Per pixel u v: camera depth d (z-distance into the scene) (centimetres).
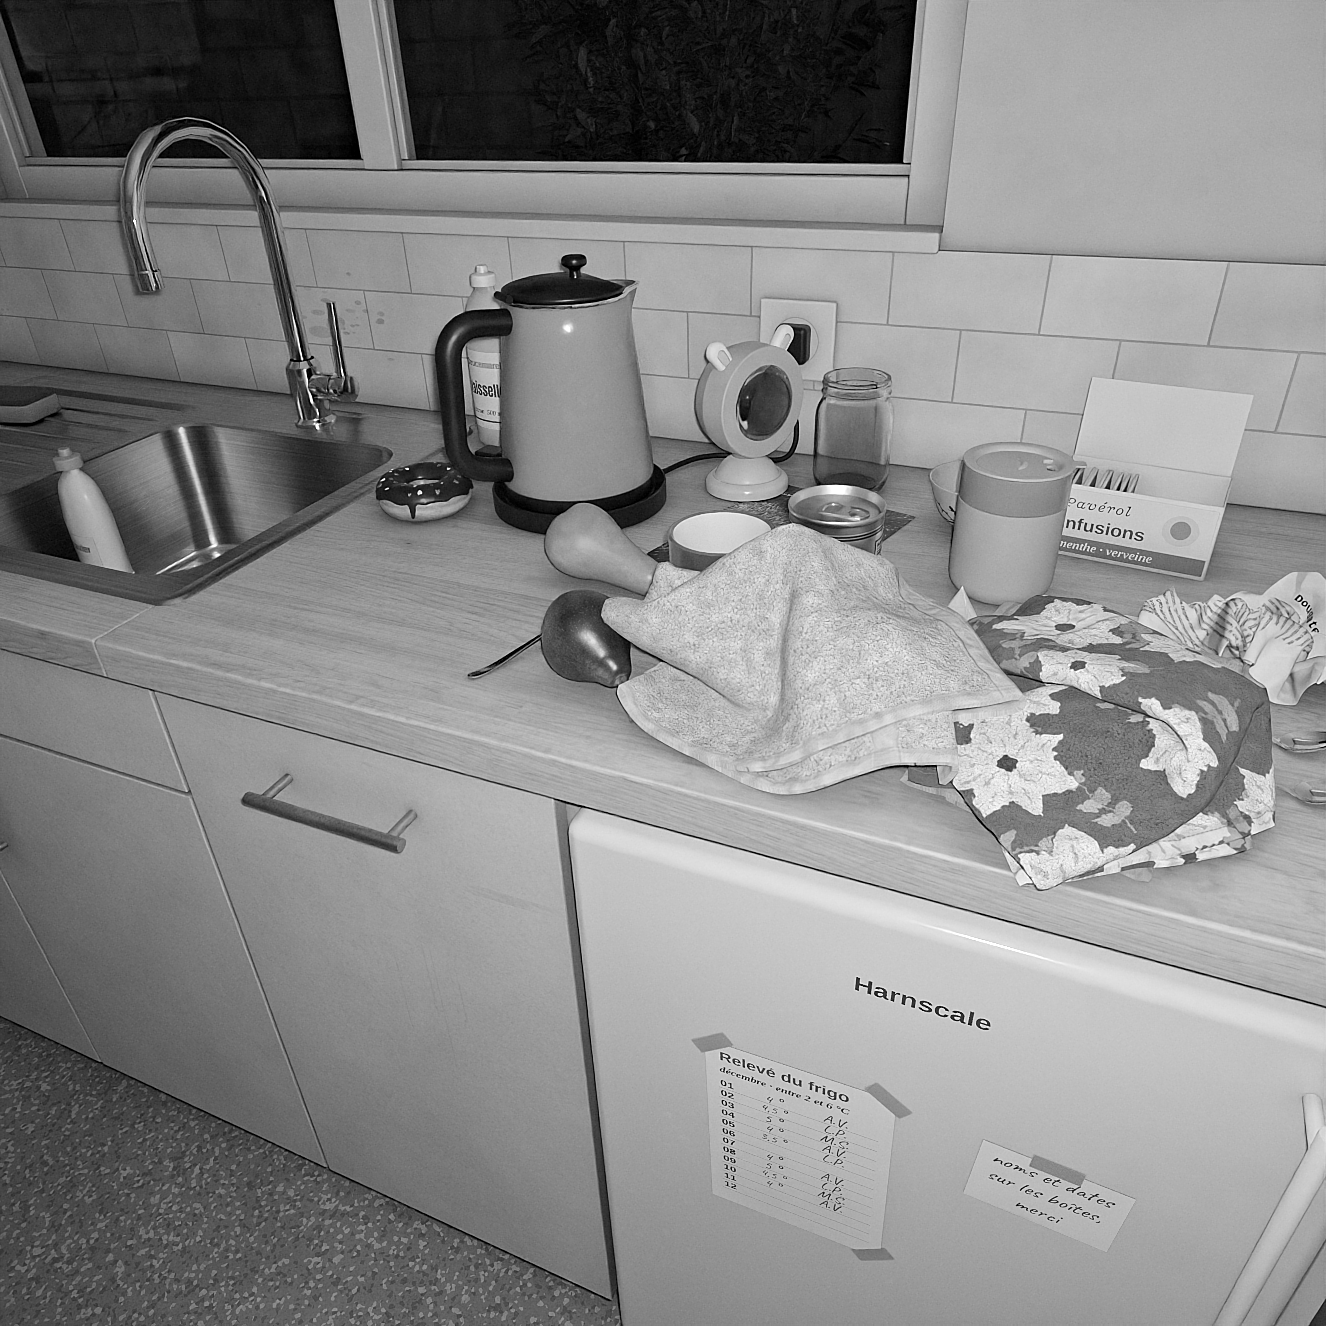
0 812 110.6
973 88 89.8
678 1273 97.0
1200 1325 69.4
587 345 89.4
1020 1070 64.0
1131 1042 59.0
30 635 85.3
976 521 78.7
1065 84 86.9
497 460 96.1
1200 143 85.1
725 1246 90.6
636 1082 82.9
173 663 78.7
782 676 64.4
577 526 84.0
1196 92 83.5
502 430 97.4
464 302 121.2
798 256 102.5
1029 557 78.5
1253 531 92.4
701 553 70.6
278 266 117.3
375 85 117.0
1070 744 57.2
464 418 92.1
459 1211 114.5
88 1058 153.7
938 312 99.7
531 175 114.3
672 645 66.5
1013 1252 73.8
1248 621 69.7
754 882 65.5
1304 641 68.5
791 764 60.8
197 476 132.6
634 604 67.6
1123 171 88.3
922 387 104.1
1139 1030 58.3
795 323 105.2
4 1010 143.9
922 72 93.7
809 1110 75.1
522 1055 91.3
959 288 97.8
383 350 129.7
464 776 74.4
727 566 65.8
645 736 68.0
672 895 69.2
